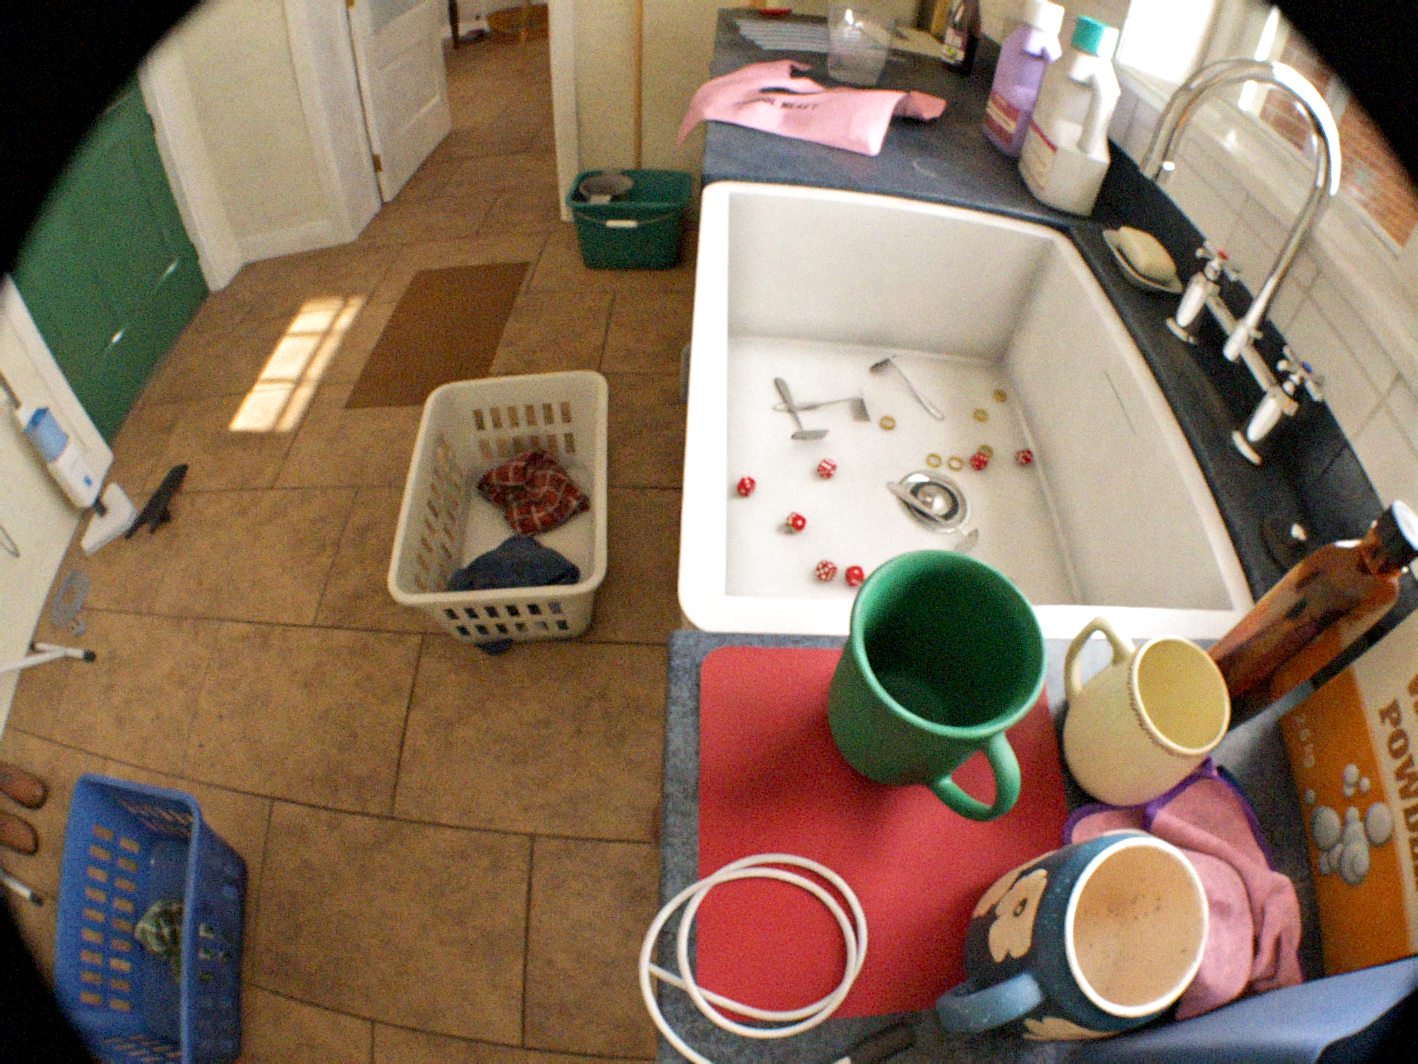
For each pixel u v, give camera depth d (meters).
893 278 0.828
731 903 0.331
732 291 0.852
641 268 2.111
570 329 1.940
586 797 1.251
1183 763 0.302
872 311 0.874
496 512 1.571
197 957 0.811
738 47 1.095
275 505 1.555
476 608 1.228
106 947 0.821
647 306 2.013
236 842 1.111
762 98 0.846
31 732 1.125
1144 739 0.307
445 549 1.515
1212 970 0.246
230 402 1.756
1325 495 0.486
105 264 1.426
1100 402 0.680
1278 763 0.382
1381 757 0.289
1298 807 0.363
